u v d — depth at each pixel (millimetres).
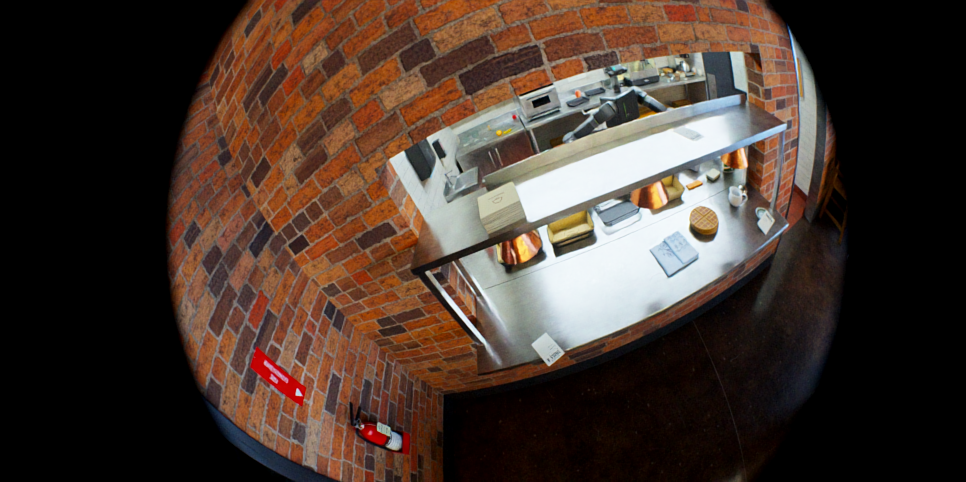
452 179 2875
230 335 470
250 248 711
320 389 847
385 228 943
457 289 1185
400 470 1007
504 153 3347
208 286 416
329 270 1040
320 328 1019
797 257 1222
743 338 1234
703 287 867
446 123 753
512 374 1675
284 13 378
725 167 1195
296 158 725
